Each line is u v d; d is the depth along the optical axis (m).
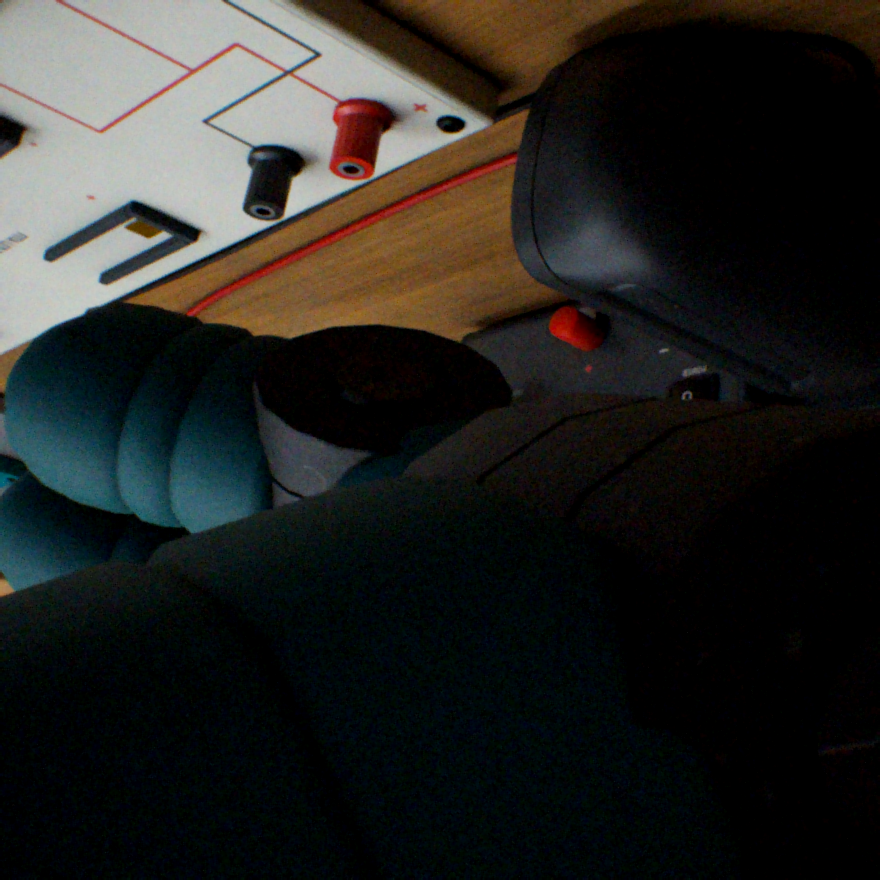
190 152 0.405
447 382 0.077
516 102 0.385
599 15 0.345
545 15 0.347
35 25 0.349
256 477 0.075
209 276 0.522
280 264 0.498
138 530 0.090
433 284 0.507
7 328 0.556
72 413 0.077
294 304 0.538
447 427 0.072
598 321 0.476
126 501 0.079
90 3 0.338
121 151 0.409
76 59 0.363
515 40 0.359
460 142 0.411
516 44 0.361
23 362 0.080
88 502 0.081
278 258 0.501
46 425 0.077
